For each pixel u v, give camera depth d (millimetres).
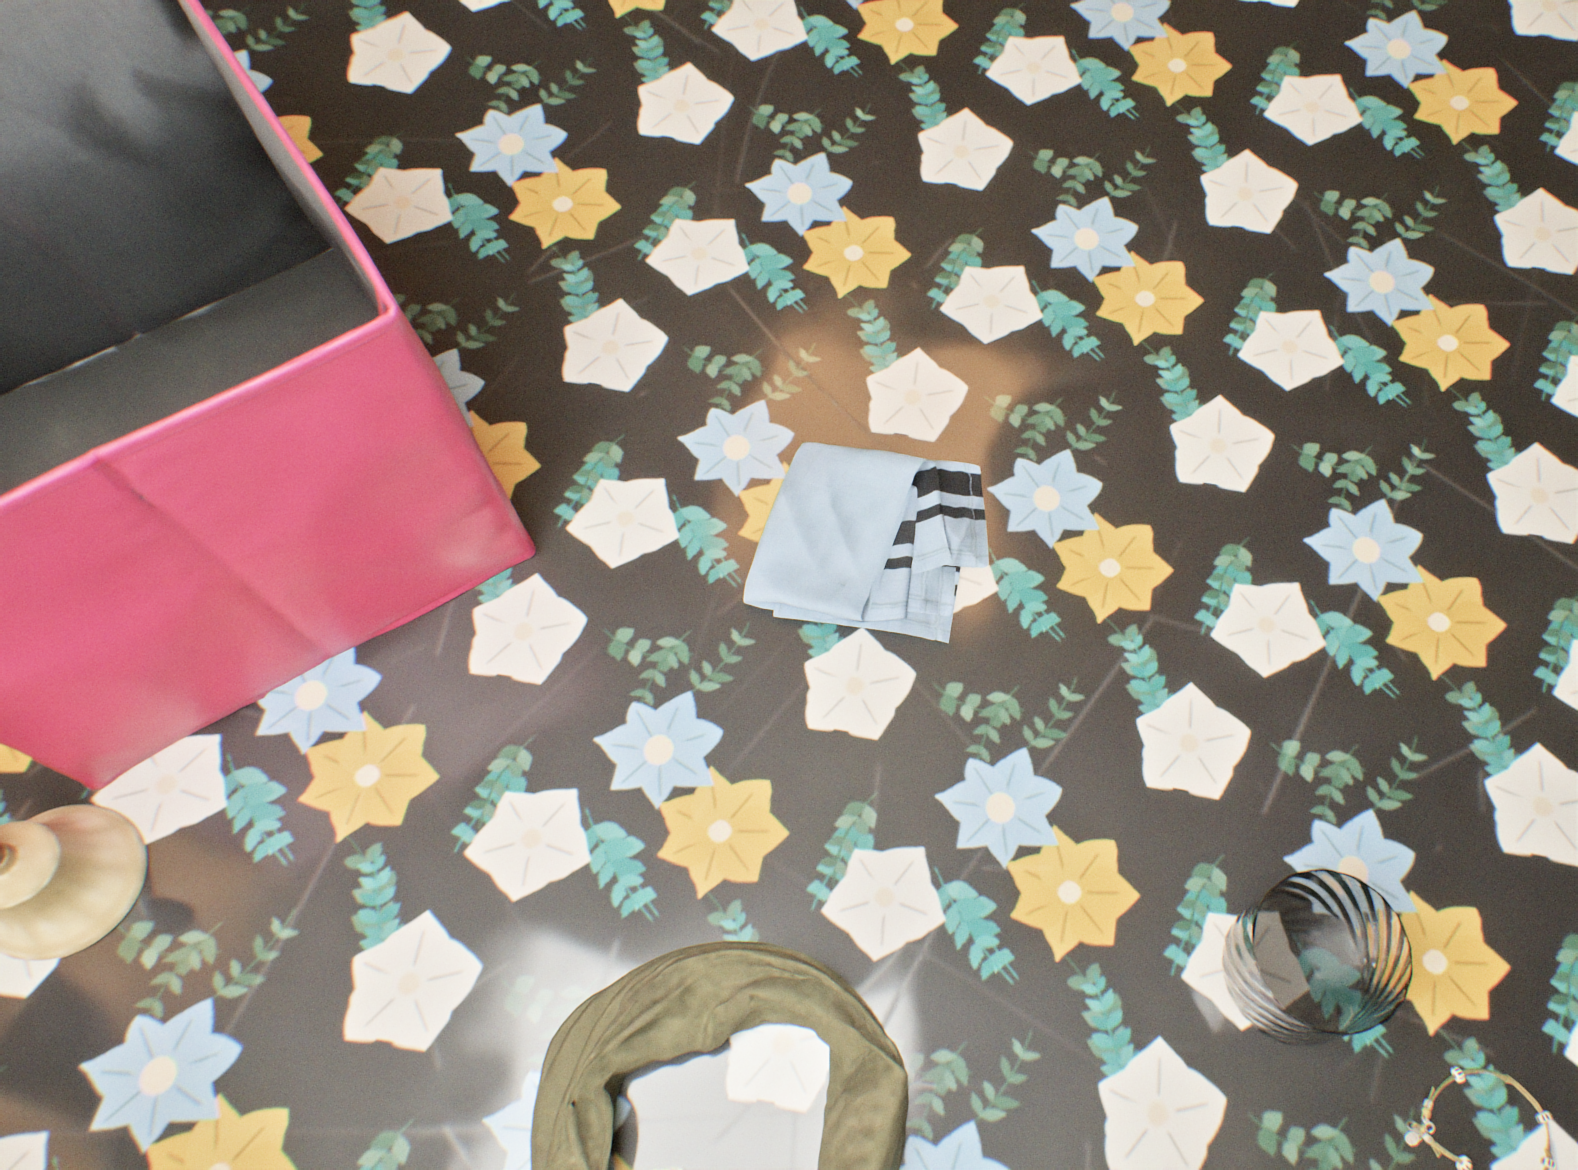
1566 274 1033
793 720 882
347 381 684
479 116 1058
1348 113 1085
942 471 944
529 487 940
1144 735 886
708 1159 784
